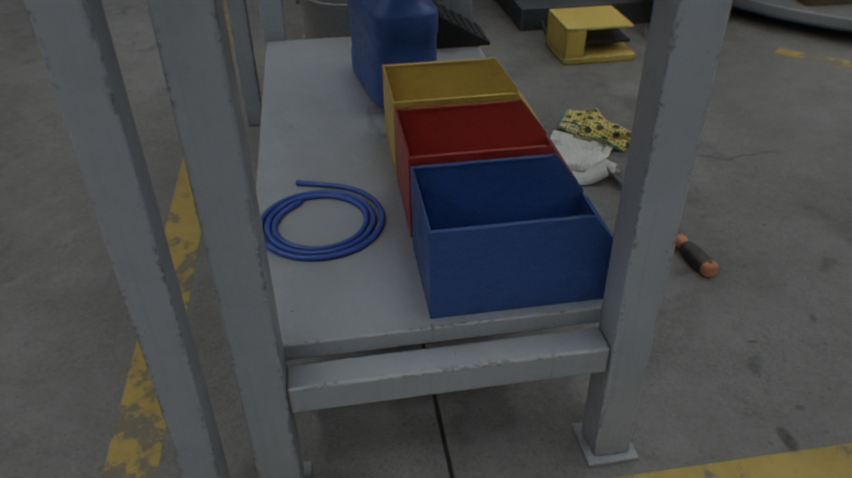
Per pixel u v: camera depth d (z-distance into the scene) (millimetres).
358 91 1392
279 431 819
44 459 959
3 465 952
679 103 665
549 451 967
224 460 832
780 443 979
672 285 1257
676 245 1336
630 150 736
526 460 955
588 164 1550
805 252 1336
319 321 847
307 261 944
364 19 1266
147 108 1849
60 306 1212
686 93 660
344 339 825
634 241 752
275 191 1088
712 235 1381
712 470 943
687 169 709
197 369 734
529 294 855
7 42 2233
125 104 570
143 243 615
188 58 563
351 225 1013
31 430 999
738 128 1753
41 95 1912
